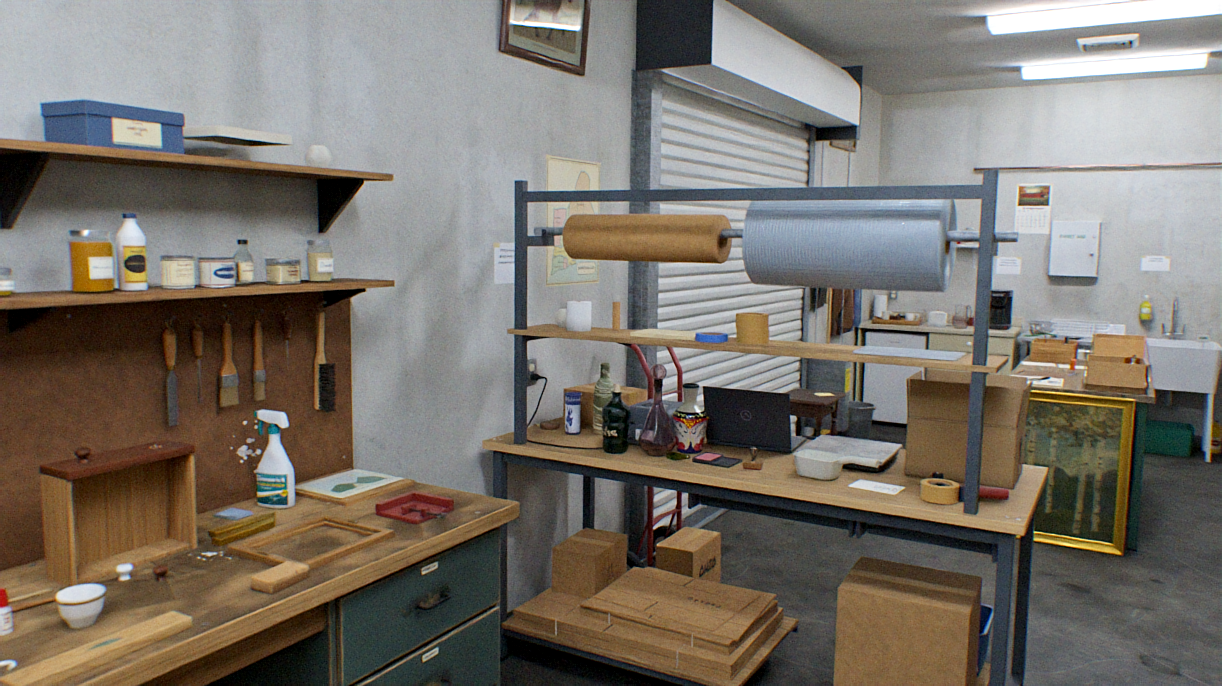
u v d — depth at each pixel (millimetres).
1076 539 4976
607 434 3271
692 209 4932
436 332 3280
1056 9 5235
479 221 3450
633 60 4388
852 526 2852
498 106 3503
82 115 1963
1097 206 7691
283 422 2499
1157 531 5291
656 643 3254
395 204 3056
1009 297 7867
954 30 5823
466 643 2485
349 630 2099
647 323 4520
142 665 1627
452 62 3256
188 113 2375
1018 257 8030
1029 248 7981
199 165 2215
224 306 2484
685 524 5117
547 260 3864
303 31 2677
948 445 2974
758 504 2971
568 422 3592
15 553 2057
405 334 3141
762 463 3103
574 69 3899
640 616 3357
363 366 2979
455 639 2442
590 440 3502
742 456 3280
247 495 2593
